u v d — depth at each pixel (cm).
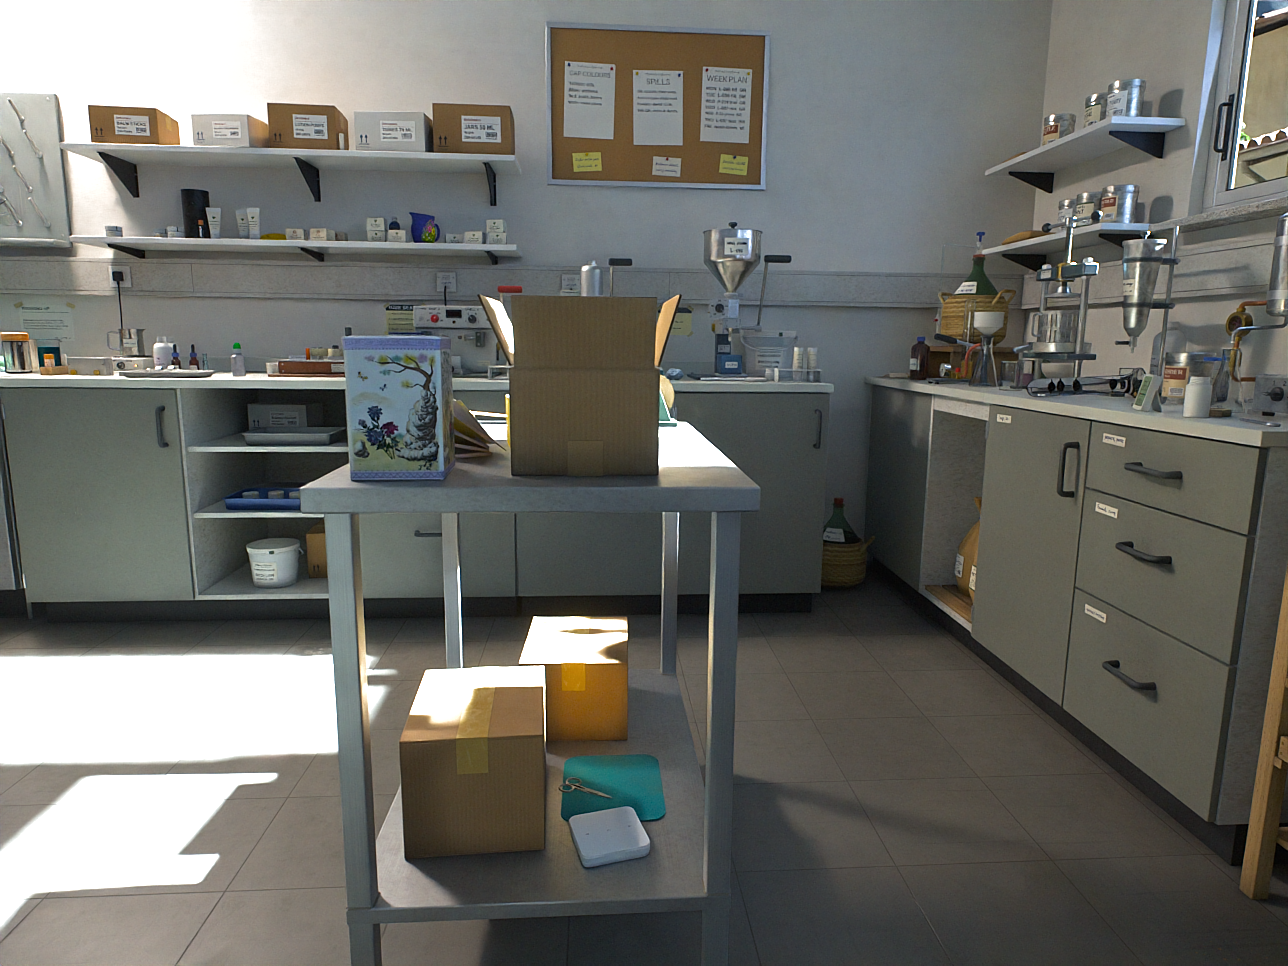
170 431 287.1
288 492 321.5
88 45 330.3
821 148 358.4
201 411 302.8
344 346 107.3
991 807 189.7
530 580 306.0
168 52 332.8
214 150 314.8
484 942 145.5
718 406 300.0
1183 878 165.2
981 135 362.5
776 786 197.6
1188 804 171.5
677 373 311.8
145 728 223.0
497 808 130.4
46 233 339.1
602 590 308.8
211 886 159.5
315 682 253.9
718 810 120.2
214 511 299.2
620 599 318.2
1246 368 249.8
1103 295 312.6
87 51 330.6
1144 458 185.1
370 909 118.5
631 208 356.8
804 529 310.6
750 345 350.1
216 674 259.1
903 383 326.5
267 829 178.1
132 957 141.1
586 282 314.4
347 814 116.0
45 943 144.1
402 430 110.0
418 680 256.3
